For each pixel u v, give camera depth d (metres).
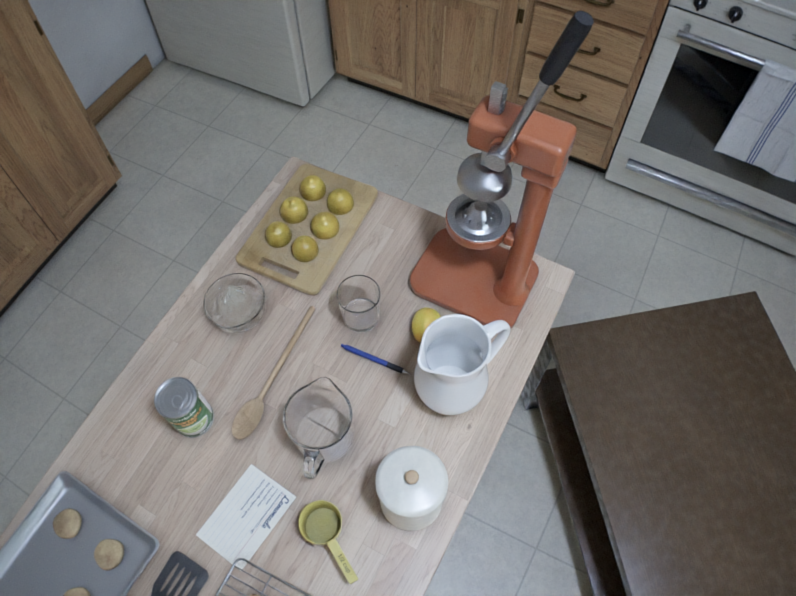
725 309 1.561
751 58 1.574
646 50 1.791
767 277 2.121
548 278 1.260
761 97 1.638
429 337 1.007
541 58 1.987
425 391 1.041
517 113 0.866
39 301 2.136
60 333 2.069
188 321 1.227
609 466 1.366
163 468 1.077
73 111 1.929
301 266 1.269
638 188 2.248
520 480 1.791
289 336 1.206
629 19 1.718
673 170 2.088
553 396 1.750
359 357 1.180
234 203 2.336
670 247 2.194
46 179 1.947
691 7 1.611
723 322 1.542
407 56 2.262
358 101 2.601
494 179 0.960
